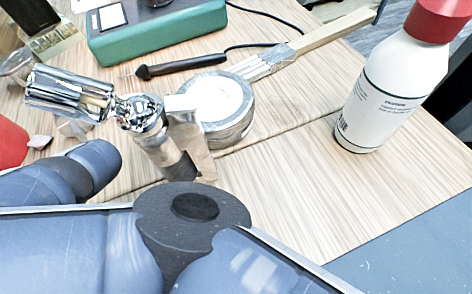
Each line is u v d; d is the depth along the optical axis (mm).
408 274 123
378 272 124
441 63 101
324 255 134
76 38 284
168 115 96
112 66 254
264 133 186
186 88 180
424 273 122
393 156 166
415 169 159
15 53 233
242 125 164
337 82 211
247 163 173
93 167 66
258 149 178
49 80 73
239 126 162
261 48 249
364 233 139
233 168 171
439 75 104
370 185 155
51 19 261
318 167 166
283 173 166
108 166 74
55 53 275
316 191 156
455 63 627
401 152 167
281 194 157
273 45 246
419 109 187
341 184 157
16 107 230
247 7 301
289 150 176
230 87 176
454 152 163
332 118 189
